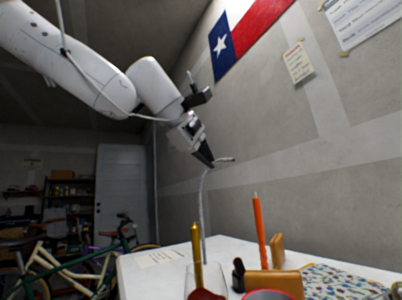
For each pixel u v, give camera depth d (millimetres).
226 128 1247
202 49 1667
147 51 2132
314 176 676
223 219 1214
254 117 1005
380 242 469
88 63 228
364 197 518
